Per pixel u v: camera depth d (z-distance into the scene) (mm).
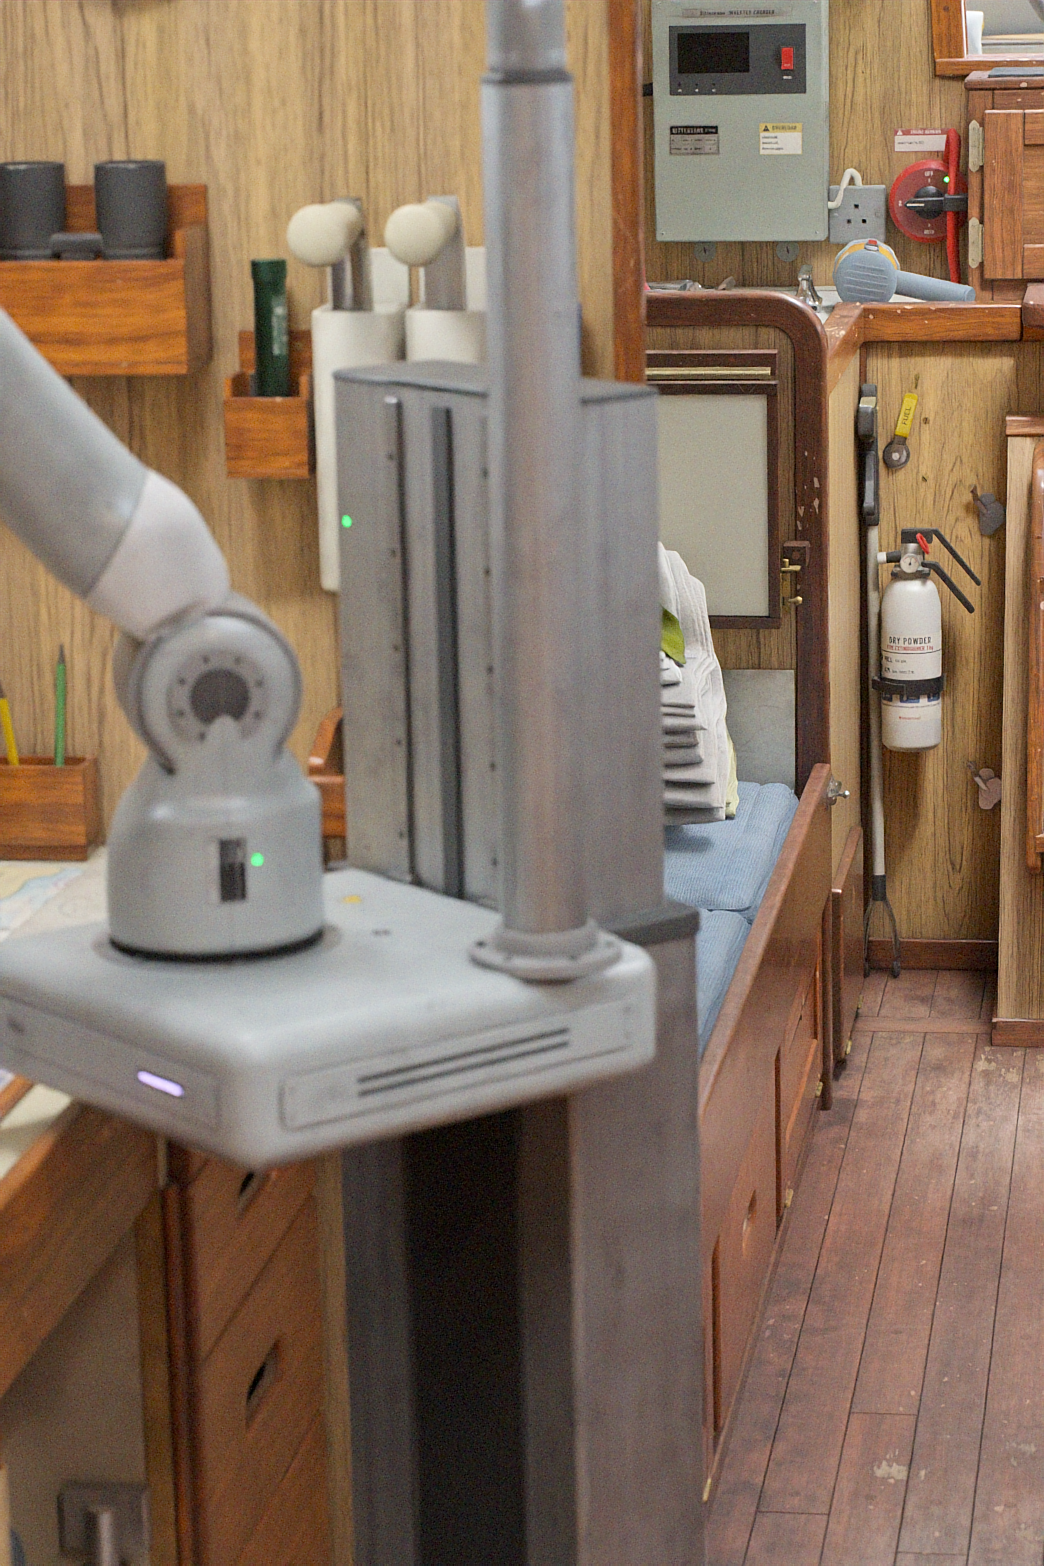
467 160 2976
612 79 2939
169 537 2294
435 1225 2556
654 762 2435
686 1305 2506
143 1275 2724
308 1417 3121
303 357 3021
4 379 2259
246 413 2980
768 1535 3832
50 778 3075
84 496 2280
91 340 2964
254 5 2975
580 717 2293
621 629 2402
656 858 2449
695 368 4926
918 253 5938
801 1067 4850
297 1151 2211
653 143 5962
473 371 2489
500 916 2430
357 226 2875
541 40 2202
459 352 2932
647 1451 2505
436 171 2981
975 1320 4388
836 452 5229
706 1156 3649
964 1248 4618
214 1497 2807
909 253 5940
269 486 3054
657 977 2447
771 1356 4295
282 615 3074
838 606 5295
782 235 5863
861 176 5926
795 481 4972
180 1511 2759
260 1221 2942
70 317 2962
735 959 4278
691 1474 2532
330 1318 3196
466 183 2980
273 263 2971
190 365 2964
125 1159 2617
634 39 2932
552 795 2290
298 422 2975
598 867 2421
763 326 4939
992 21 8781
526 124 2206
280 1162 2209
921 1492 3925
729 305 4935
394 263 2997
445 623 2452
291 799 2340
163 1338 2732
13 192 2965
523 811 2294
